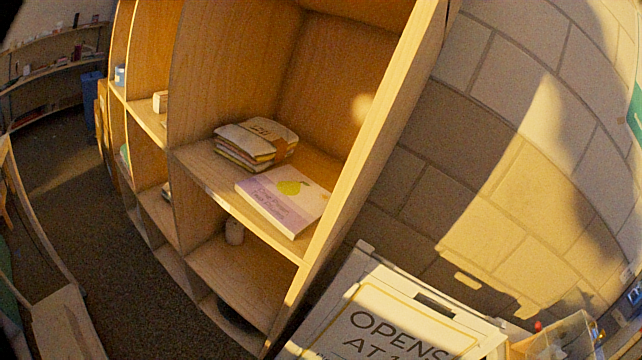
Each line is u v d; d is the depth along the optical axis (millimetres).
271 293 628
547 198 419
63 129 1125
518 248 503
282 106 653
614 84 180
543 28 269
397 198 634
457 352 416
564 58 268
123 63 563
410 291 439
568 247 408
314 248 289
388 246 707
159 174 758
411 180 596
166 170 787
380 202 663
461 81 441
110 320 533
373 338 493
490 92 416
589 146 303
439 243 623
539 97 352
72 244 631
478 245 564
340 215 267
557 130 352
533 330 536
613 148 245
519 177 448
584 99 272
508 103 402
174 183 443
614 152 245
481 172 497
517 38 324
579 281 394
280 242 320
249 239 768
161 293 811
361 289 475
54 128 1033
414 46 153
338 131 606
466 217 556
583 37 198
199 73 355
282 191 397
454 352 419
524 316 545
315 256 294
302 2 421
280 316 423
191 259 599
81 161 1062
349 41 495
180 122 380
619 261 265
